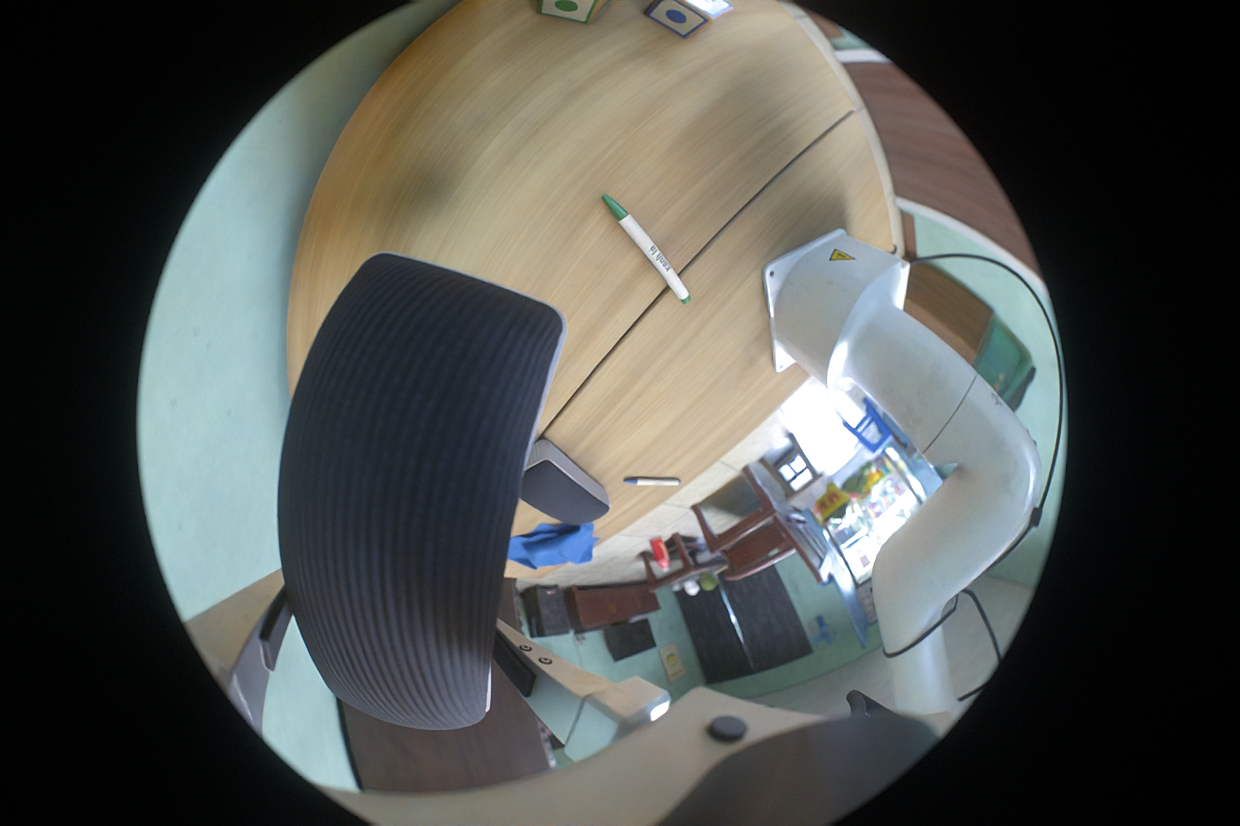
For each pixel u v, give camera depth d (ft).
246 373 0.196
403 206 0.272
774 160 0.308
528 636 7.987
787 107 0.182
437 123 0.177
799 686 5.950
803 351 0.565
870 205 0.350
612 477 1.012
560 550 1.197
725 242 0.470
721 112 0.232
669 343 0.644
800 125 0.214
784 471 6.832
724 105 0.216
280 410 0.383
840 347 0.447
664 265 0.466
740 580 11.913
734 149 0.300
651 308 0.567
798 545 3.909
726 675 9.361
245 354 0.177
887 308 0.334
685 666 10.491
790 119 0.208
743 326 0.651
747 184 0.362
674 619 13.070
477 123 0.206
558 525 1.211
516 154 0.274
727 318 0.622
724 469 5.341
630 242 0.444
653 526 6.636
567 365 0.619
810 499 5.227
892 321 0.319
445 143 0.215
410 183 0.246
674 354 0.672
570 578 8.922
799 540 4.444
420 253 0.349
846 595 6.079
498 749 0.811
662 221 0.420
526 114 0.217
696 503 6.239
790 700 5.201
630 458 0.951
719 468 5.232
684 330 0.625
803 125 0.211
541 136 0.258
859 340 0.408
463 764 0.545
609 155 0.308
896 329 0.311
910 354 0.282
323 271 0.271
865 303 0.363
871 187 0.297
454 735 0.748
